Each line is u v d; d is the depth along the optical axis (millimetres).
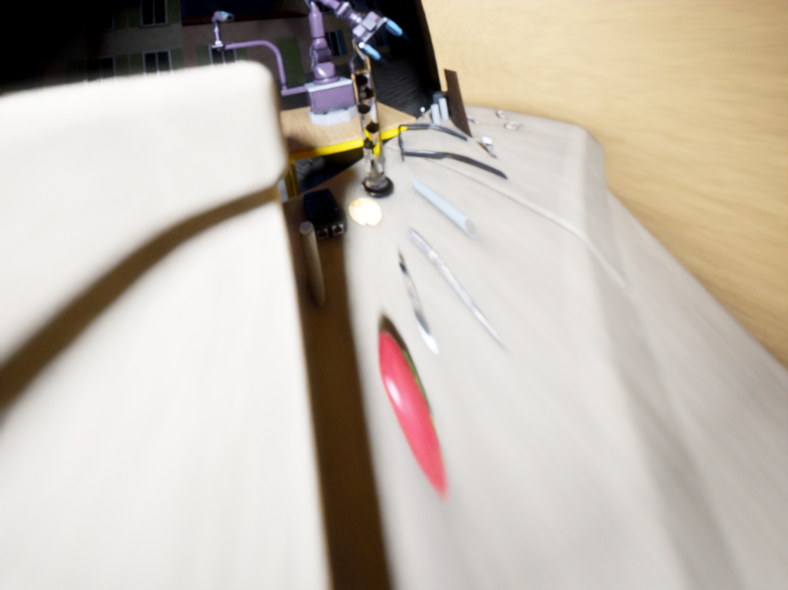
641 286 286
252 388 69
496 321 163
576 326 168
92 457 56
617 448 143
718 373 279
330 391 144
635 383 165
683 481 153
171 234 64
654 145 350
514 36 416
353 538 126
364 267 184
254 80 66
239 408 67
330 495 130
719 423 244
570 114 382
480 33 470
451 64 552
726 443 237
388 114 707
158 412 60
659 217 366
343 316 162
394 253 191
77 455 55
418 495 129
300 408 75
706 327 313
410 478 131
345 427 138
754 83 313
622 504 135
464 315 163
